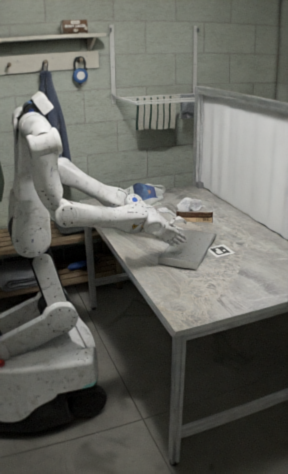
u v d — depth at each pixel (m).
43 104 1.534
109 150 3.004
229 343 2.471
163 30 2.804
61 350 1.876
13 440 1.836
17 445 1.811
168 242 1.875
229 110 2.291
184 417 1.968
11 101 2.631
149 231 1.708
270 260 1.814
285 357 2.332
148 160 3.143
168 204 2.451
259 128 2.058
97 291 3.029
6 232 2.884
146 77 2.894
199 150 2.648
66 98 2.754
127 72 2.833
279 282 1.647
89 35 2.448
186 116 2.861
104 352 2.423
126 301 2.907
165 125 2.811
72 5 2.531
